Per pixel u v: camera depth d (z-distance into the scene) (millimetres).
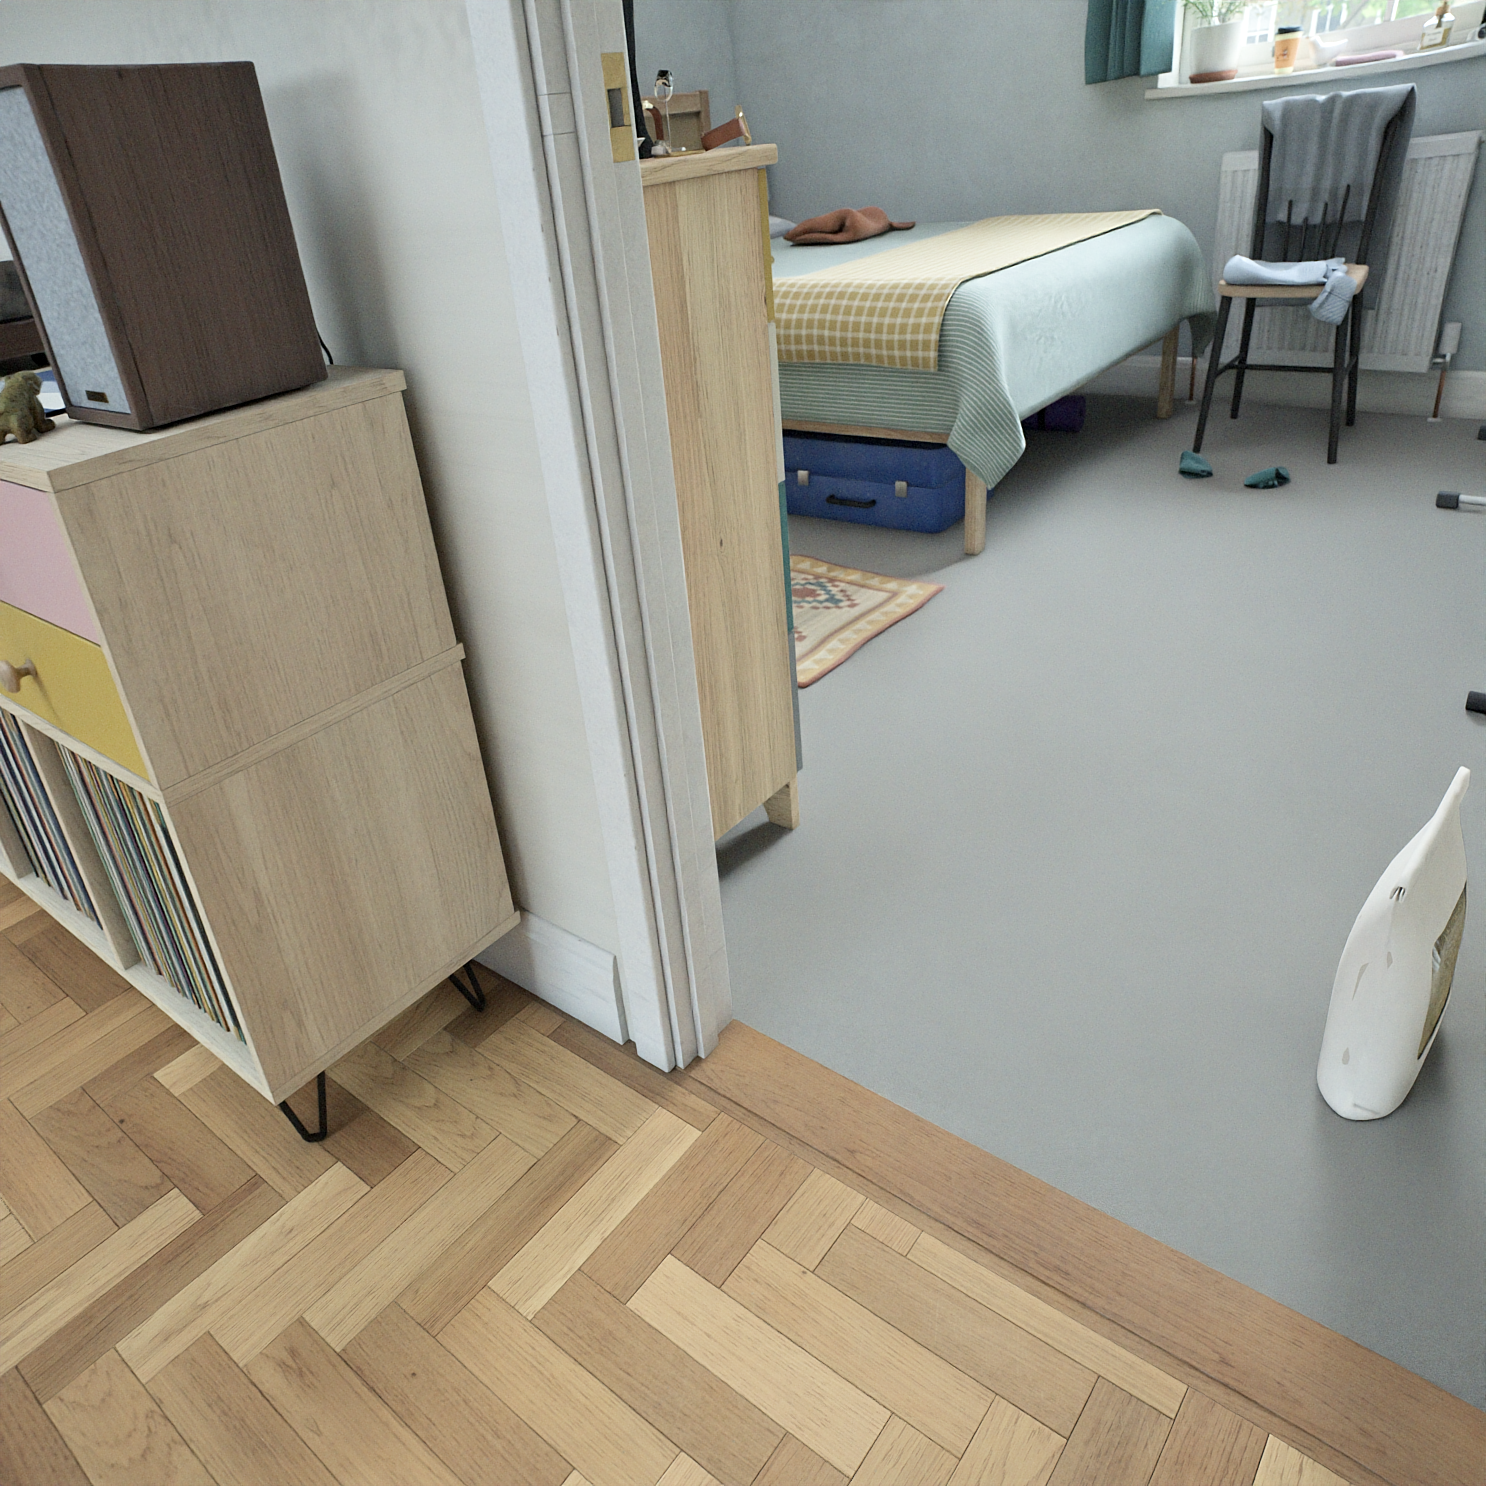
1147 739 1966
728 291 1409
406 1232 1230
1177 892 1596
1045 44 3759
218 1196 1300
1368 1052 1206
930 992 1468
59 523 936
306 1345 1124
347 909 1244
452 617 1318
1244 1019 1374
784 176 4600
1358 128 3122
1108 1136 1244
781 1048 1405
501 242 1012
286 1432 1048
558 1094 1380
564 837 1356
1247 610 2380
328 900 1222
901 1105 1310
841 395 2853
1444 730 1894
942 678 2251
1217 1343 1030
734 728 1631
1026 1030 1393
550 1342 1101
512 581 1211
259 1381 1095
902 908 1624
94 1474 1036
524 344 1022
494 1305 1142
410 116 1022
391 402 1147
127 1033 1566
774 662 1675
